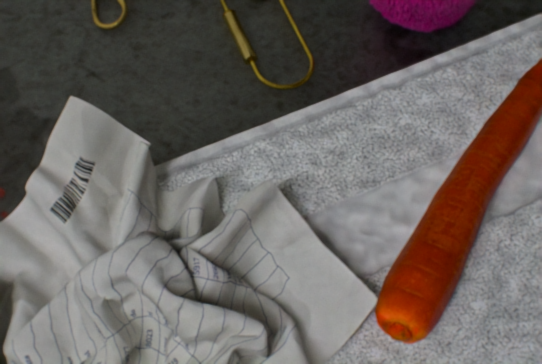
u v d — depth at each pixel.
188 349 0.448
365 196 0.514
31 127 0.537
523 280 0.491
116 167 0.496
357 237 0.502
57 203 0.478
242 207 0.474
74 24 0.574
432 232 0.474
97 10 0.579
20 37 0.568
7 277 0.482
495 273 0.493
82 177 0.483
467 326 0.478
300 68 0.561
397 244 0.500
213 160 0.524
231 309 0.465
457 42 0.572
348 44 0.570
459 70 0.557
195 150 0.532
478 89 0.550
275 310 0.468
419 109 0.543
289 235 0.488
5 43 0.566
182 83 0.554
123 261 0.434
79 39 0.568
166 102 0.547
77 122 0.480
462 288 0.488
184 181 0.517
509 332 0.477
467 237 0.478
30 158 0.527
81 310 0.451
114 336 0.438
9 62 0.559
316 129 0.535
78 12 0.578
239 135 0.532
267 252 0.490
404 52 0.567
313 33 0.574
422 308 0.453
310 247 0.476
